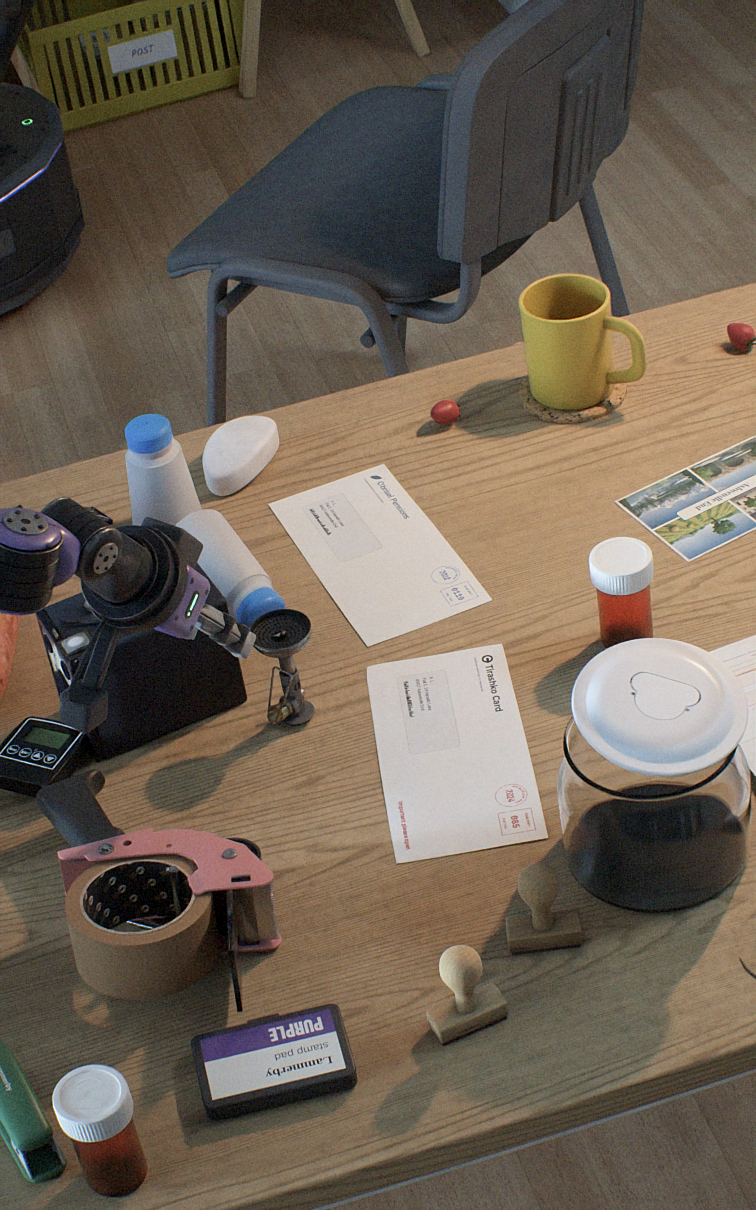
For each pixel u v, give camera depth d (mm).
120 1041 1555
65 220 3761
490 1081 1488
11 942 1641
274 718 1762
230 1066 1505
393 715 1775
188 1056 1538
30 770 1743
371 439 2064
